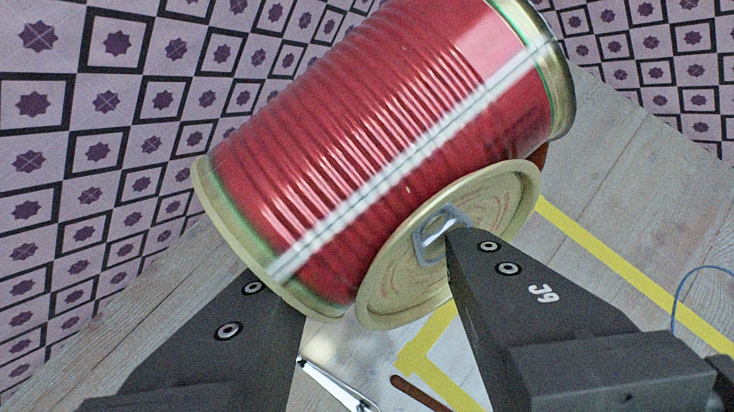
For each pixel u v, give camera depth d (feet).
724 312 1.652
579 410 0.223
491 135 0.406
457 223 0.474
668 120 1.971
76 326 1.501
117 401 0.256
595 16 1.841
